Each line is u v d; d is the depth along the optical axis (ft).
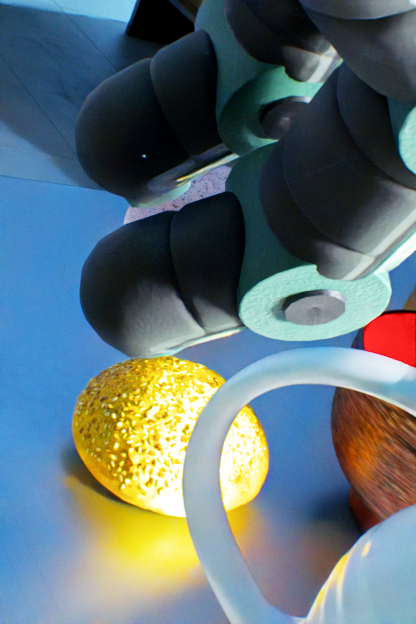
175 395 1.310
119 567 1.203
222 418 0.874
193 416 1.296
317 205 0.272
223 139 0.317
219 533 0.917
